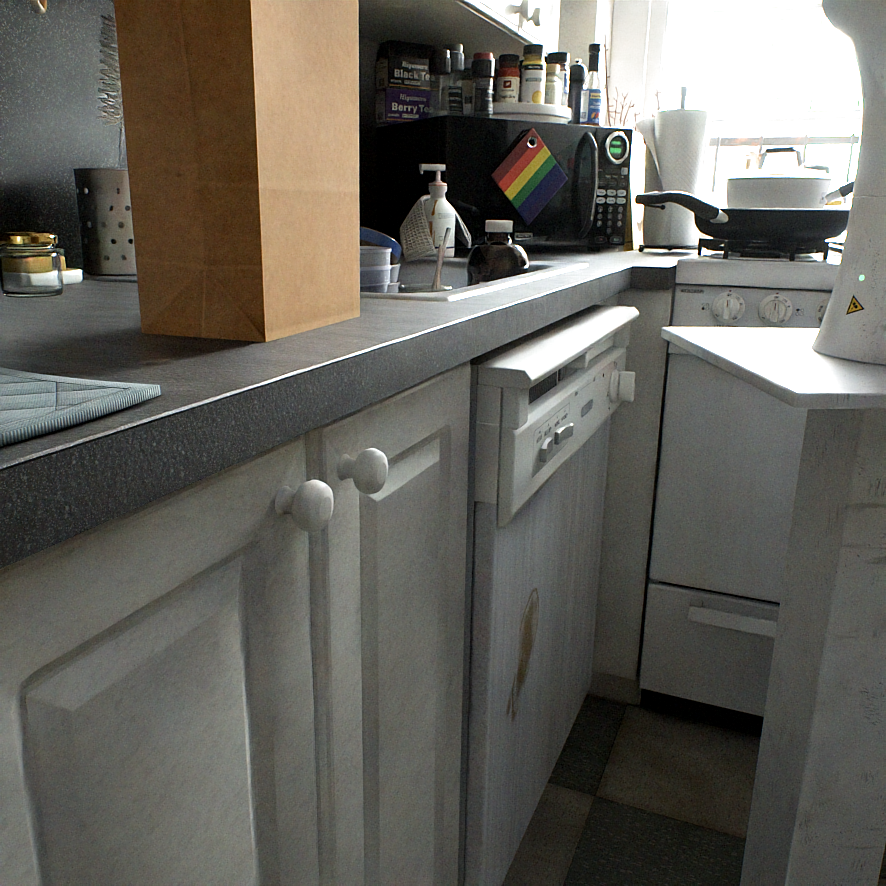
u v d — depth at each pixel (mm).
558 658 1224
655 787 1479
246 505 469
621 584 1595
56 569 347
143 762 414
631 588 1588
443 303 805
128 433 350
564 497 1130
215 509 443
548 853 1324
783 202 1570
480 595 880
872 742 820
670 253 1794
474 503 858
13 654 332
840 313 740
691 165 1727
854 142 2886
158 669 416
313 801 590
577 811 1418
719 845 1346
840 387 614
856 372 673
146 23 533
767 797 912
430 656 775
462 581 834
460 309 760
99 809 388
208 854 476
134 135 558
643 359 1470
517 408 810
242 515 467
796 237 1349
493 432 826
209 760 466
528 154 1613
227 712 477
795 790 846
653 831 1374
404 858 777
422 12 1486
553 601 1146
